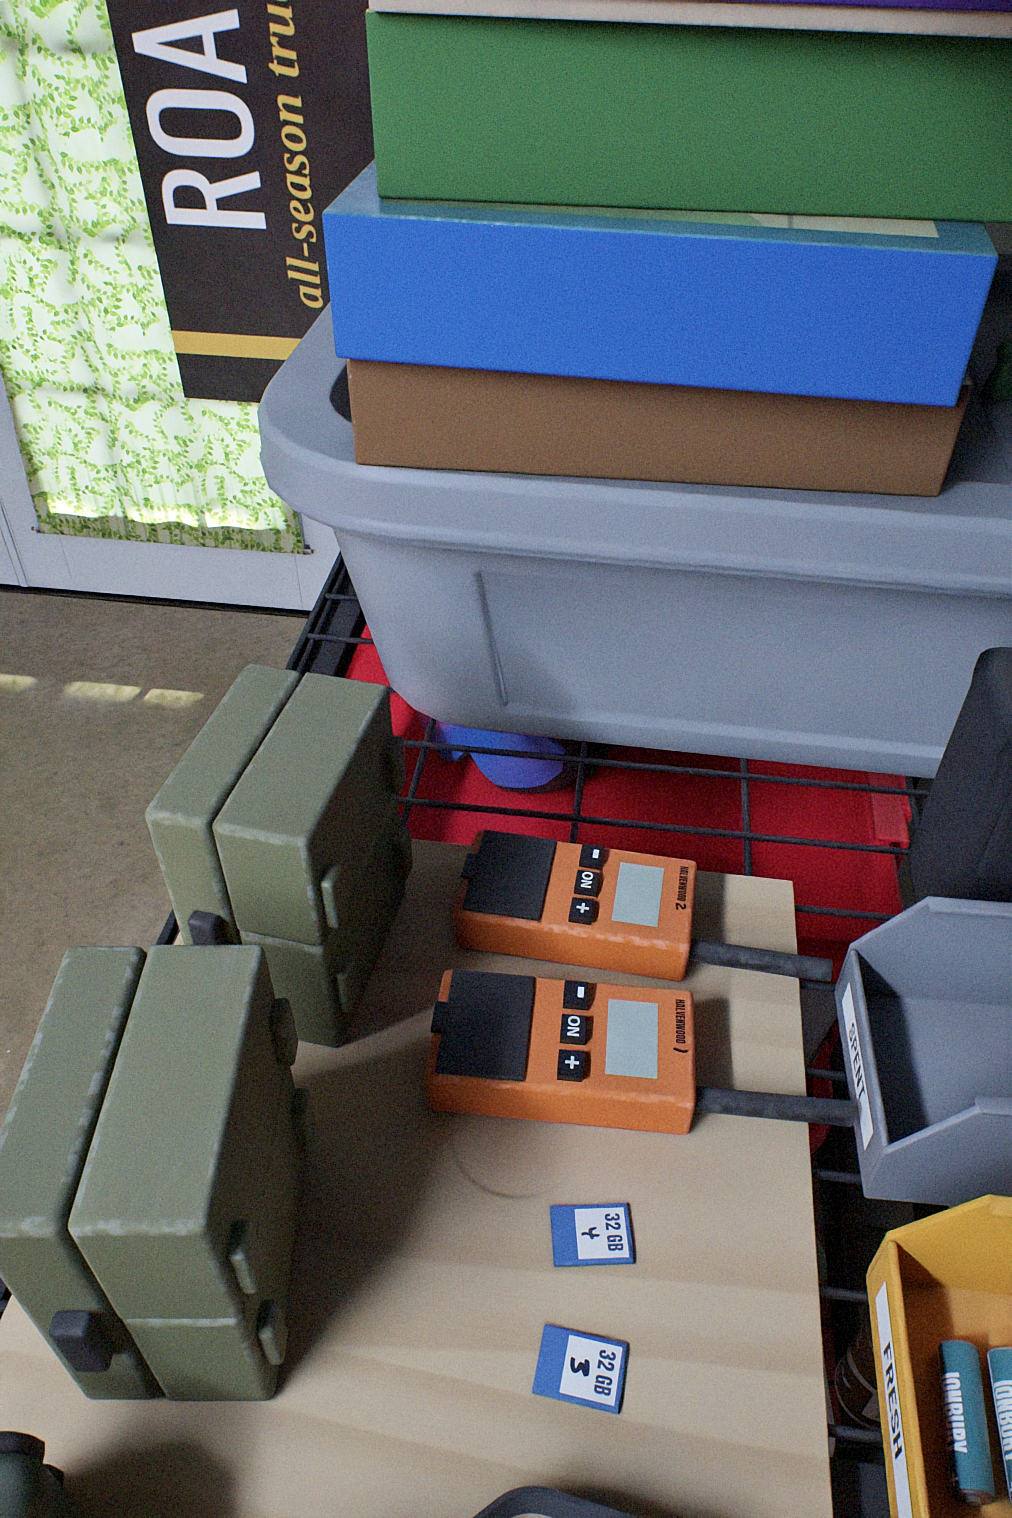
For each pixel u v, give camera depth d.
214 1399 0.394
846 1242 1.094
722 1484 0.381
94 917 2.094
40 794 2.338
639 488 0.506
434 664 0.640
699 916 0.568
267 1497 0.377
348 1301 0.425
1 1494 0.316
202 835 0.424
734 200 0.436
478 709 0.662
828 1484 0.382
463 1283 0.430
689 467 0.503
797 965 0.523
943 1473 0.386
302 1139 0.438
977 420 0.589
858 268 0.417
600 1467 0.385
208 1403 0.398
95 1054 0.345
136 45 0.839
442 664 0.638
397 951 0.549
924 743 0.632
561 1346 0.412
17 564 2.845
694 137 0.422
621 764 0.663
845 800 0.860
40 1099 0.334
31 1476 0.323
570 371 0.462
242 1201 0.346
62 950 2.035
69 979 0.366
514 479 0.512
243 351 0.991
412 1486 0.380
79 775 2.383
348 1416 0.396
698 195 0.436
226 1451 0.387
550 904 0.537
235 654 2.708
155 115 0.870
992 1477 0.376
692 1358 0.411
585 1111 0.471
